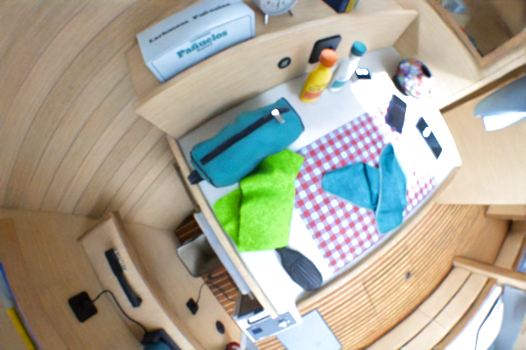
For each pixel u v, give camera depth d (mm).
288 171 398
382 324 1101
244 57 285
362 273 1150
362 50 282
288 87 446
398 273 1144
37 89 169
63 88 226
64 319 228
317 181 424
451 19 207
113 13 200
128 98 408
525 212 602
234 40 276
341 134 434
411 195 421
